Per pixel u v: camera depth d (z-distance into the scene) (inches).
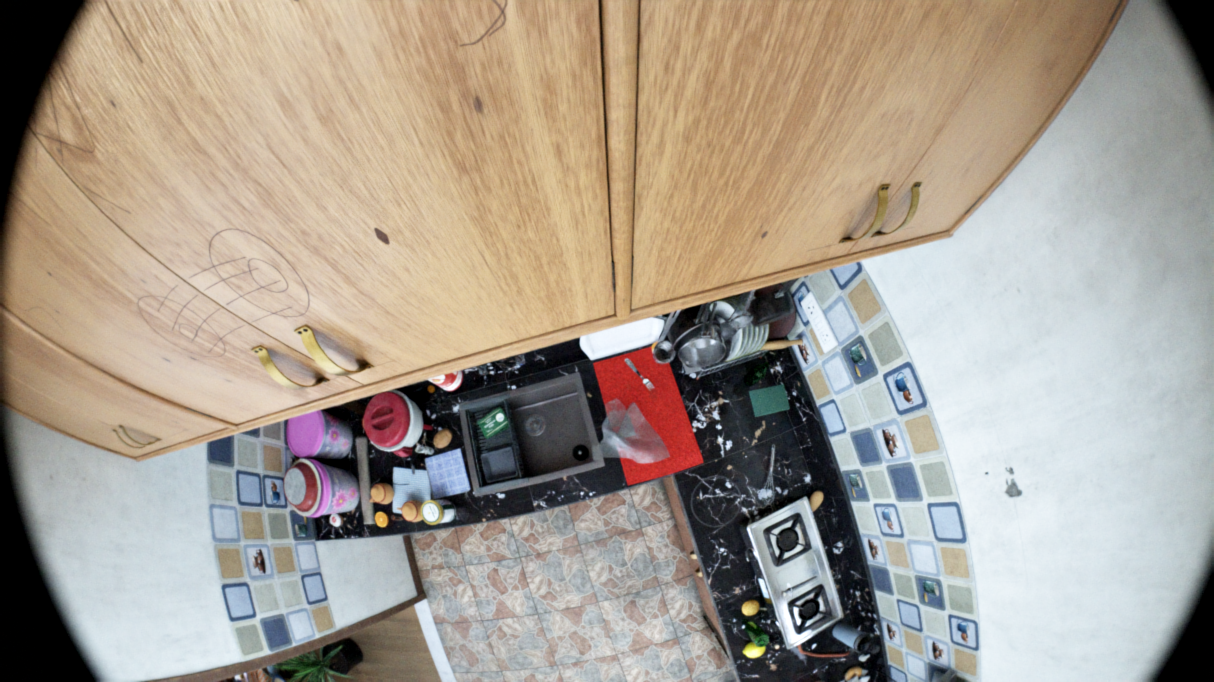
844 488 48.40
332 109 5.13
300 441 45.02
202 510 21.05
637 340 63.78
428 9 4.31
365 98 5.36
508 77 6.41
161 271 4.76
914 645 28.53
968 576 22.05
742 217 14.17
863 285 37.62
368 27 4.03
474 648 63.16
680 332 40.86
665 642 65.84
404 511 47.72
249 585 23.25
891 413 36.46
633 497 81.25
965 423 24.98
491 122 7.33
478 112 6.95
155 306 5.33
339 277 9.70
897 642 32.59
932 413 29.55
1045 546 12.83
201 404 11.61
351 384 16.69
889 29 6.28
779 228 15.76
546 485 54.69
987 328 21.34
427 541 74.59
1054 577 10.52
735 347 55.64
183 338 7.36
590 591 71.59
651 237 13.78
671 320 37.86
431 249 10.46
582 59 6.55
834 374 47.72
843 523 48.91
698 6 5.79
